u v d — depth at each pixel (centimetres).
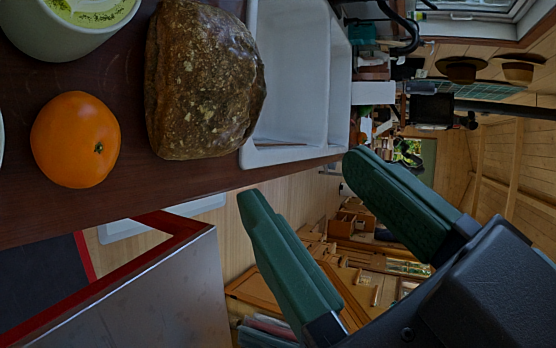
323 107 78.1
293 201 314.0
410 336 6.0
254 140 69.8
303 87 79.8
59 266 62.7
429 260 11.2
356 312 167.3
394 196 12.0
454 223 9.7
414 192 11.5
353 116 124.5
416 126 207.0
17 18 10.2
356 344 6.1
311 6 71.6
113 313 27.4
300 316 7.8
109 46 19.9
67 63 16.8
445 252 10.5
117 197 22.6
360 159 14.1
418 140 691.8
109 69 20.3
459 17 98.5
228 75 22.9
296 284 8.7
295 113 81.7
